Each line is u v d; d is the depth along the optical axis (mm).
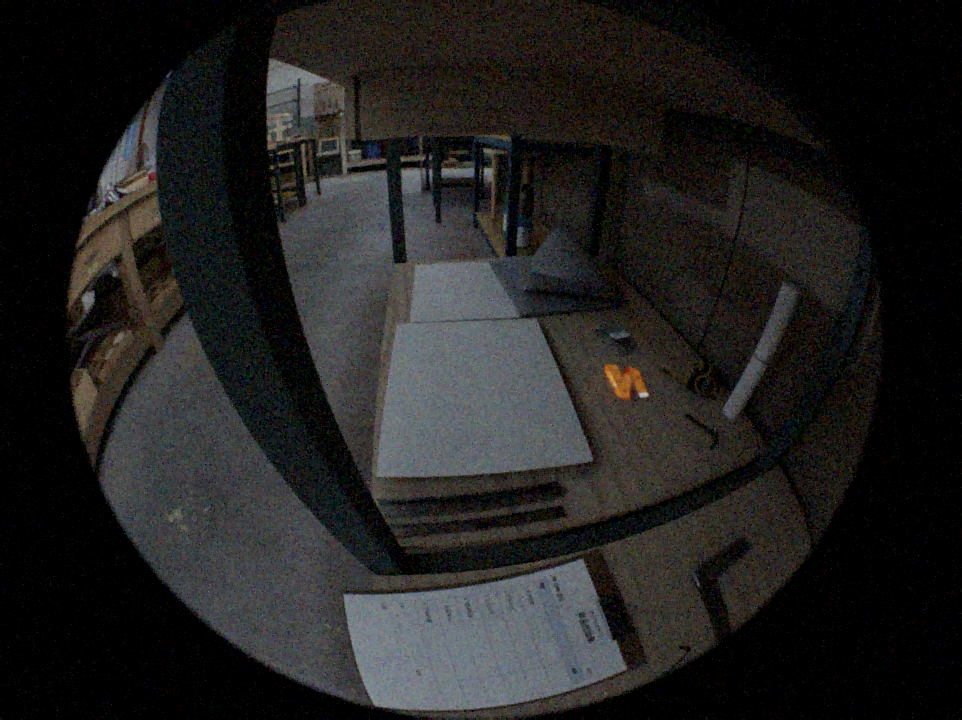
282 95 4074
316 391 178
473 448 492
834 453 287
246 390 138
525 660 224
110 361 653
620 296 864
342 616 393
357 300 1315
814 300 382
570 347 730
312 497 200
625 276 1119
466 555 377
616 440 517
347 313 1233
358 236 1989
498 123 482
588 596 298
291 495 609
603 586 308
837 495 224
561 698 154
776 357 499
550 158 1638
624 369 667
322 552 507
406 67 400
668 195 807
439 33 232
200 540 441
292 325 152
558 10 151
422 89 431
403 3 140
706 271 713
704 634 185
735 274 611
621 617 257
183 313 1252
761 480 395
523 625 271
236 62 61
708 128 480
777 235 458
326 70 329
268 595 389
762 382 541
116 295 897
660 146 521
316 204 2928
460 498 434
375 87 415
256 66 77
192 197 84
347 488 205
